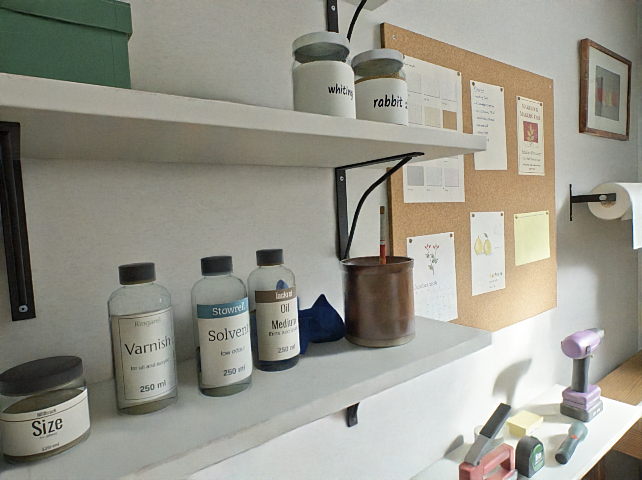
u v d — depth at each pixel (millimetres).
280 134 406
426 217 862
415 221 841
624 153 1606
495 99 1013
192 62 570
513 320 1088
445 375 934
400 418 844
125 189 521
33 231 464
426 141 523
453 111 910
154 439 365
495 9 1031
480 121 974
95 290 503
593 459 903
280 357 497
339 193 728
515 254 1086
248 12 620
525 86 1103
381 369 498
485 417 1038
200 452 350
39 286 468
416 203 842
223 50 597
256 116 376
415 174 835
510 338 1106
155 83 541
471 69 951
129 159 512
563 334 1304
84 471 323
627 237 1645
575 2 1312
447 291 908
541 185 1169
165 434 372
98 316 505
